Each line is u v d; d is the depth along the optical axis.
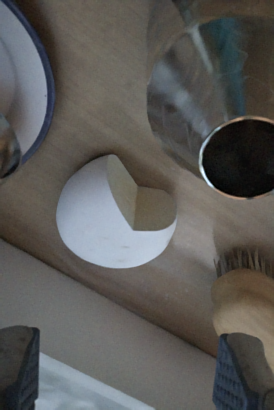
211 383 0.414
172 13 0.247
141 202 0.337
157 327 0.416
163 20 0.252
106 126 0.327
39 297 0.361
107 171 0.315
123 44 0.299
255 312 0.335
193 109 0.210
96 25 0.294
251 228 0.368
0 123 0.317
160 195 0.346
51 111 0.307
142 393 0.365
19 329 0.177
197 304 0.408
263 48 0.211
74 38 0.298
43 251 0.382
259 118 0.197
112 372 0.360
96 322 0.379
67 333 0.357
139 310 0.413
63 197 0.324
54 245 0.379
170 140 0.228
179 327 0.422
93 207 0.312
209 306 0.409
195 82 0.212
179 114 0.216
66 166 0.343
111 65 0.306
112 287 0.400
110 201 0.309
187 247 0.378
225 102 0.202
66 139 0.333
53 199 0.358
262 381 0.163
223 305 0.341
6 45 0.292
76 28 0.295
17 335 0.174
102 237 0.319
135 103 0.319
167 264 0.387
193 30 0.220
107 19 0.292
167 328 0.423
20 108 0.310
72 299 0.378
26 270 0.368
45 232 0.373
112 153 0.338
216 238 0.373
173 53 0.223
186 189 0.351
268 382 0.164
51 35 0.297
